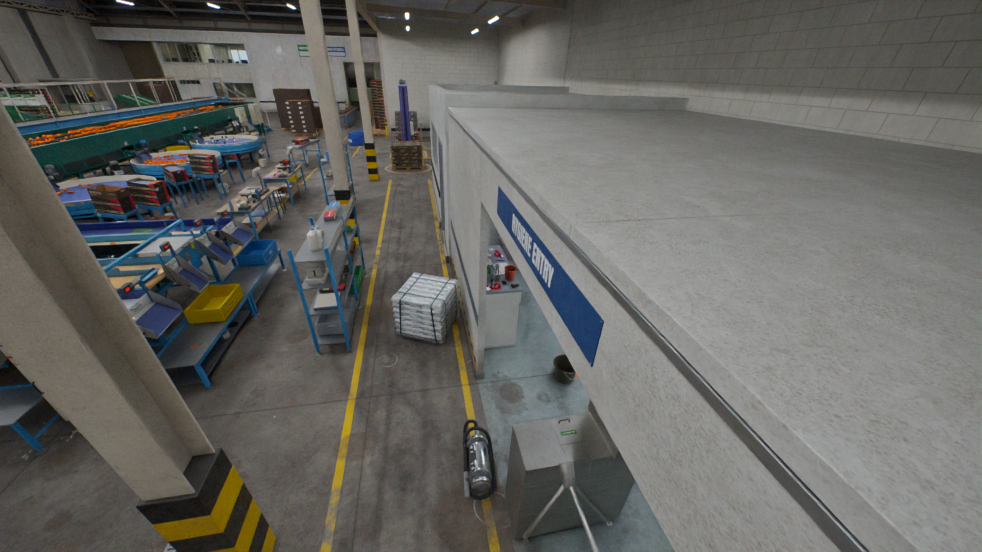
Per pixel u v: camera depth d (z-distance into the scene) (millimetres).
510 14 14011
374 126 21836
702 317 771
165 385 1763
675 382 774
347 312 5014
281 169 9706
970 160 2581
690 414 735
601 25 8435
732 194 1615
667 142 2896
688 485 755
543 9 11911
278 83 27992
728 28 5100
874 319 780
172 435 1904
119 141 9420
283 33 26473
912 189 1789
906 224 1328
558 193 1556
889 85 3414
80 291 1449
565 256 1324
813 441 510
